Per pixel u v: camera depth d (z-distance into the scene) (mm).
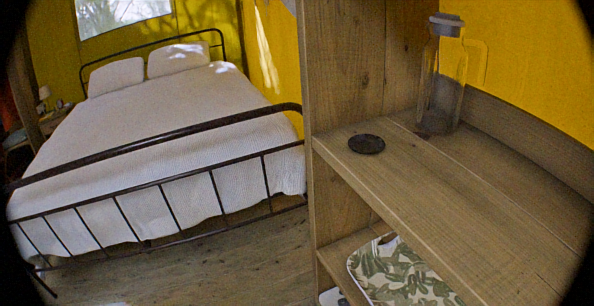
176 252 1254
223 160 1031
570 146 323
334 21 478
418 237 319
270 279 1129
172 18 2386
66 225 790
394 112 648
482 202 353
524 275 223
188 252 1260
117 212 901
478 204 351
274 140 1108
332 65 519
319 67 509
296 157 1166
